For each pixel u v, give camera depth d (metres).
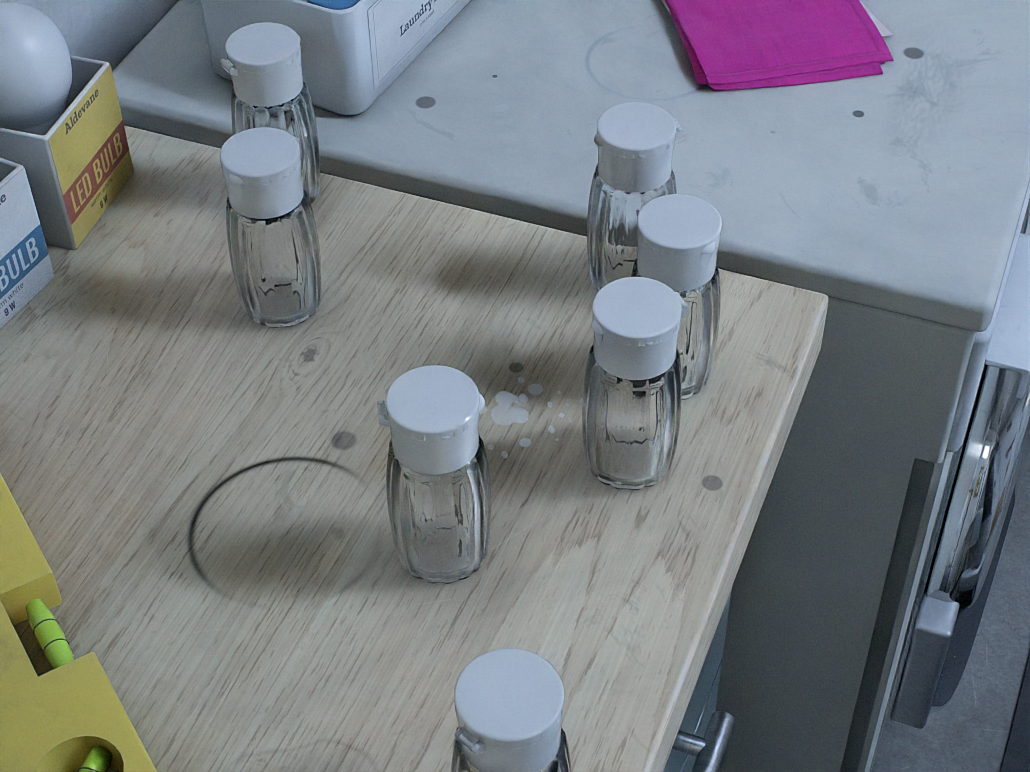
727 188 0.946
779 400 0.802
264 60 0.837
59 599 0.722
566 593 0.723
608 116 0.799
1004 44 1.041
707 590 0.723
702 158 0.966
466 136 0.985
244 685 0.693
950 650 1.201
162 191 0.922
